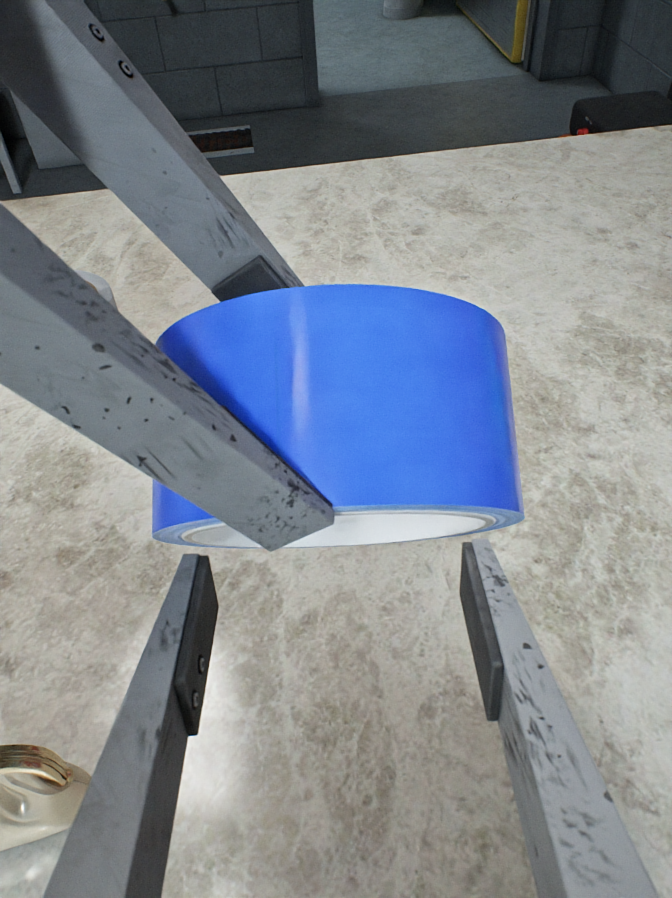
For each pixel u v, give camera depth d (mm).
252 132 3018
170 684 121
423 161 897
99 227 820
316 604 461
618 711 403
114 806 103
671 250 729
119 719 115
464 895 345
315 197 845
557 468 532
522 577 468
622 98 1919
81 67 136
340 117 3082
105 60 138
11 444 578
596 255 729
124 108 141
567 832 97
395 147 2847
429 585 467
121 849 98
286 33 2966
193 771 392
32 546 505
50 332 101
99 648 447
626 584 460
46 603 472
